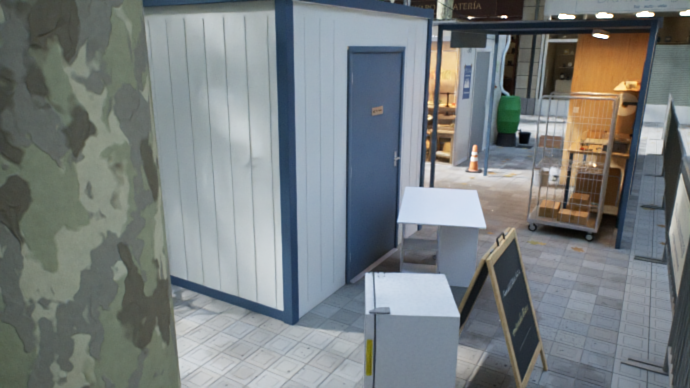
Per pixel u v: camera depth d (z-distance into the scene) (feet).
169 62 13.345
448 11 48.278
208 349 12.113
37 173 2.931
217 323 13.254
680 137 19.235
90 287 3.235
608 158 18.944
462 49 29.128
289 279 12.813
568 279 15.849
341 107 13.784
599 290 15.135
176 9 12.785
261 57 11.765
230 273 14.015
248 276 13.674
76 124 3.015
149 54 13.645
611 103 24.671
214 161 13.333
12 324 3.066
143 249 3.513
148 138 3.511
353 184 14.941
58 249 3.076
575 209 19.747
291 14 11.236
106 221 3.246
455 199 15.738
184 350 12.081
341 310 13.922
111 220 3.269
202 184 13.771
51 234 3.036
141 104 3.413
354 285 15.394
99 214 3.204
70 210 3.077
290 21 11.241
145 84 3.452
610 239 19.208
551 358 11.803
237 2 11.756
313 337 12.622
